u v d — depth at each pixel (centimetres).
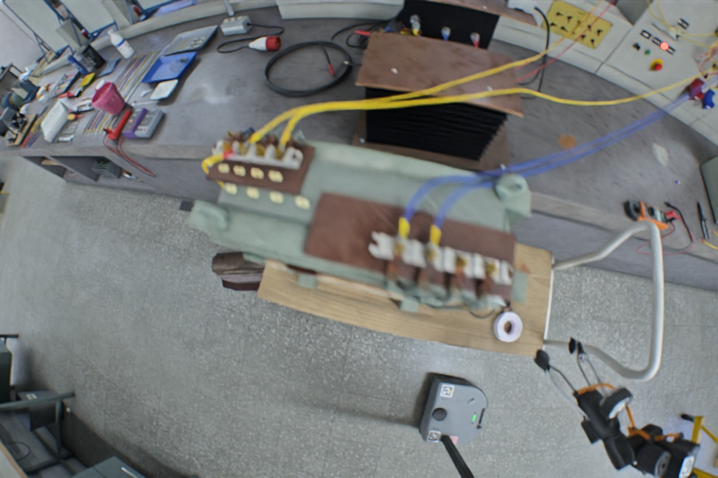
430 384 125.2
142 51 98.4
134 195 168.2
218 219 32.0
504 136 68.6
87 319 140.3
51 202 177.2
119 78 92.8
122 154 85.2
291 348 133.9
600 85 76.5
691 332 112.9
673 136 69.1
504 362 125.6
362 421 121.0
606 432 25.8
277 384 128.2
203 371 130.5
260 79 79.6
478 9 53.6
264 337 135.9
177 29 100.8
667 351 112.7
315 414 122.9
